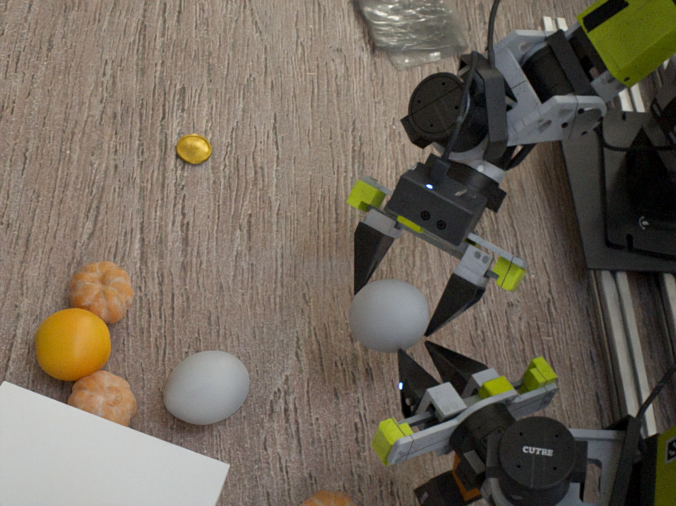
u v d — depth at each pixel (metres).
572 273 1.200
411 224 1.027
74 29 1.337
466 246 1.016
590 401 1.120
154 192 1.223
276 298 1.164
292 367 1.124
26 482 0.928
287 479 1.062
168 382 1.062
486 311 1.170
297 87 1.311
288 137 1.272
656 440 0.835
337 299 1.167
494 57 0.966
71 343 1.055
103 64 1.312
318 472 1.067
